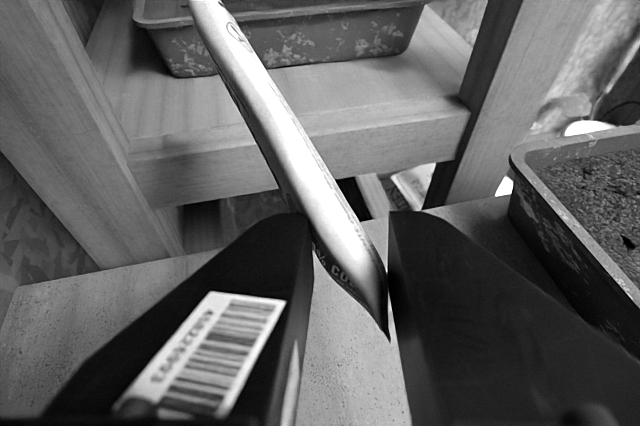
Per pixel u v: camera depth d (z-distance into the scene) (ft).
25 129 0.747
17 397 0.607
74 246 1.557
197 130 0.982
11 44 0.632
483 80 0.982
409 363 0.250
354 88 1.130
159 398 0.179
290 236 0.324
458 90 1.129
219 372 0.192
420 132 1.058
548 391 0.175
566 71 4.794
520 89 0.994
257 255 0.298
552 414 0.164
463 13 3.849
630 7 4.299
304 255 0.316
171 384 0.187
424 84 1.150
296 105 1.065
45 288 0.739
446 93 1.117
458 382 0.181
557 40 0.904
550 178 0.775
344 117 1.029
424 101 1.086
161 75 1.170
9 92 0.688
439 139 1.099
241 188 1.050
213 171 0.980
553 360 0.191
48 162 0.814
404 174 4.338
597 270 0.616
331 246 0.338
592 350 0.197
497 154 1.176
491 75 0.947
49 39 0.641
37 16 0.613
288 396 0.219
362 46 1.200
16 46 0.636
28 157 0.794
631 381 0.179
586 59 4.725
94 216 0.961
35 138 0.766
